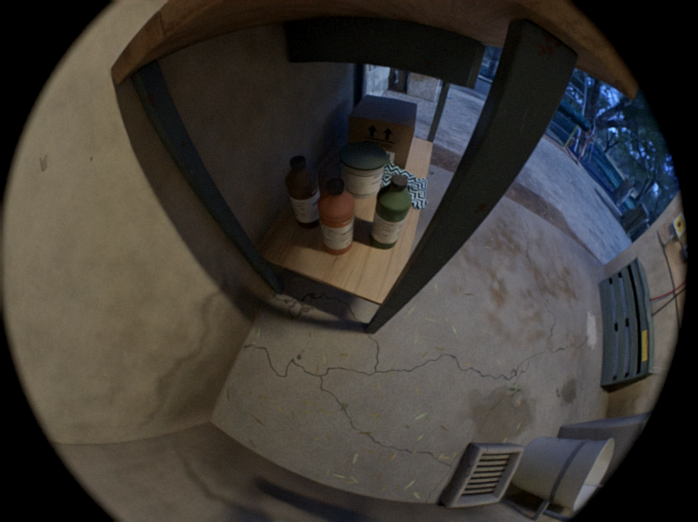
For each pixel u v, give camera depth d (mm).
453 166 1237
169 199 274
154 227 261
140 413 236
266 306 790
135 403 228
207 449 374
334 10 144
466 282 829
